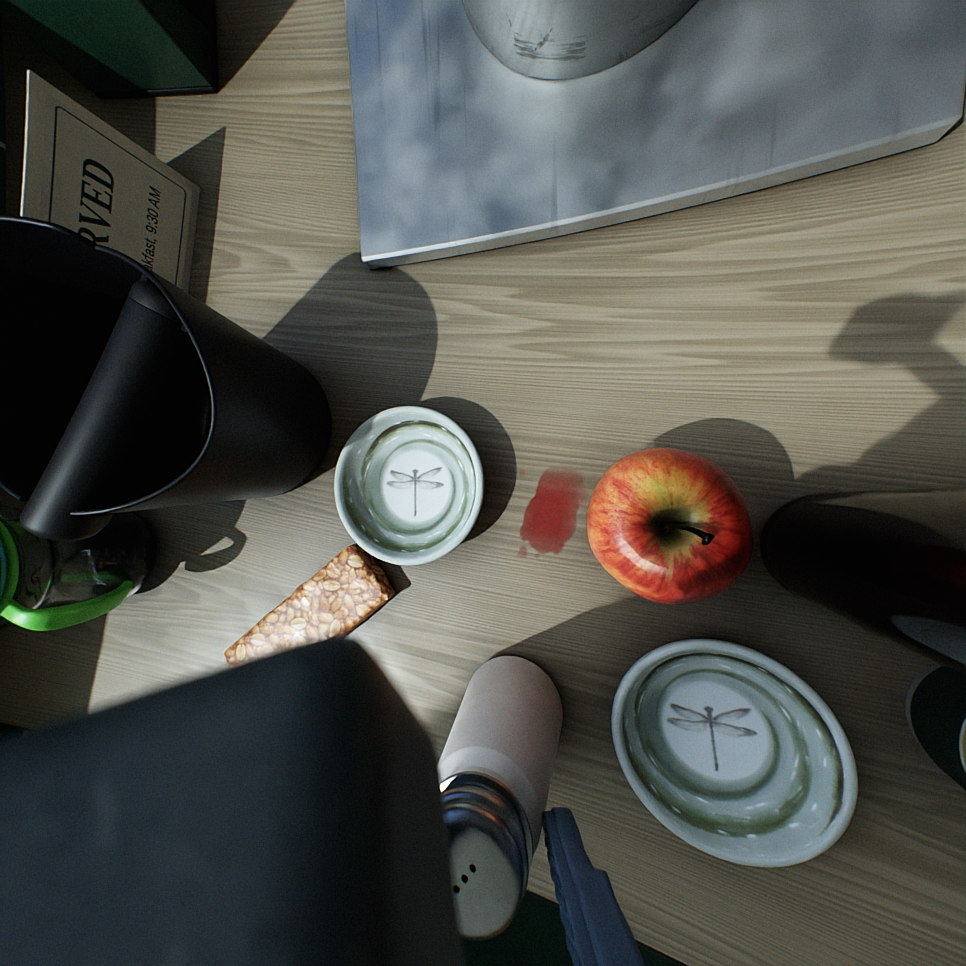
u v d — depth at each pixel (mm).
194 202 298
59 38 281
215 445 189
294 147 283
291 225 284
